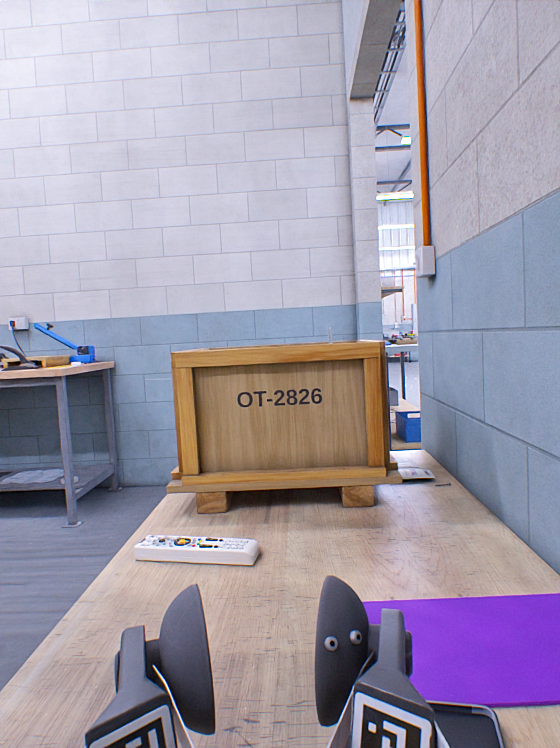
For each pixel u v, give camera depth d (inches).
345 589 5.73
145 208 131.24
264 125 128.79
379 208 599.42
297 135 128.74
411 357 611.37
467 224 42.76
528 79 30.33
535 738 17.86
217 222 130.97
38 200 131.91
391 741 4.30
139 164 130.45
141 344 133.92
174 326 133.31
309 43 126.95
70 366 113.38
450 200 47.08
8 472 129.93
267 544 36.31
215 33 127.45
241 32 127.24
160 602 28.91
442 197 49.58
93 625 26.83
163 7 127.34
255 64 127.73
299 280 131.45
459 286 45.82
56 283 133.39
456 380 48.20
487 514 39.72
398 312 607.83
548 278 29.32
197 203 130.76
